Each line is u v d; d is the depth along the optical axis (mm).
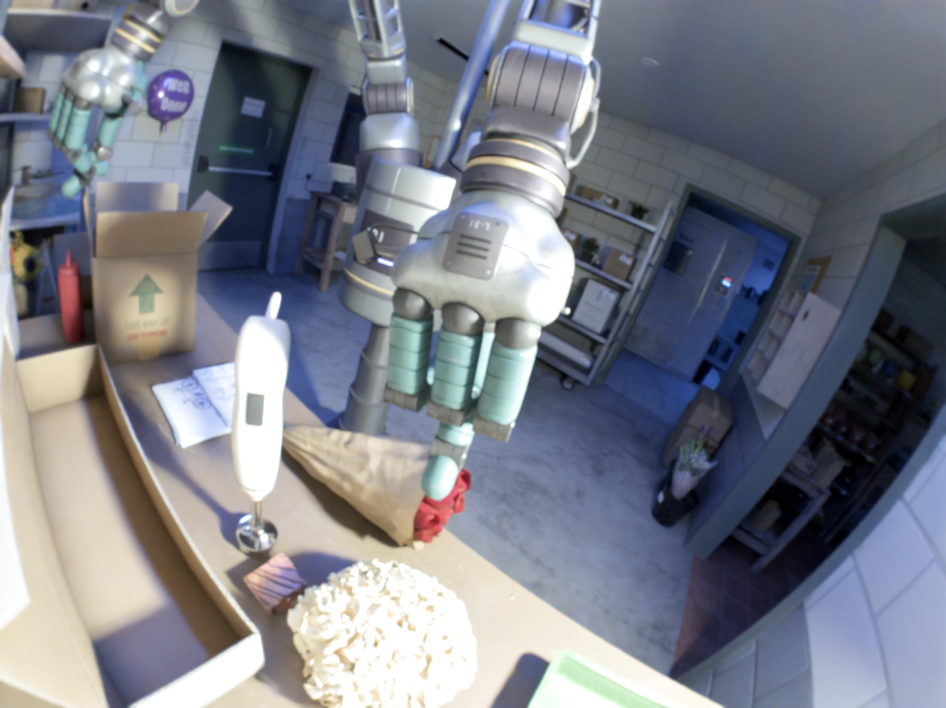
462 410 291
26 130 1247
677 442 2650
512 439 2496
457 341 259
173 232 576
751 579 1791
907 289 1921
